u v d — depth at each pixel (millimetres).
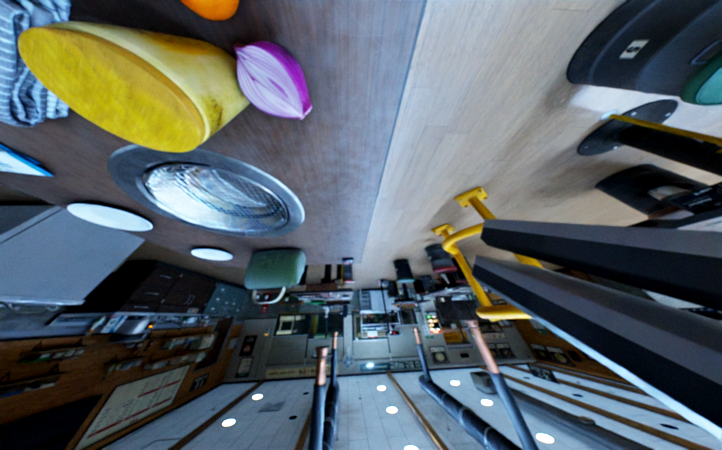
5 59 131
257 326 5650
